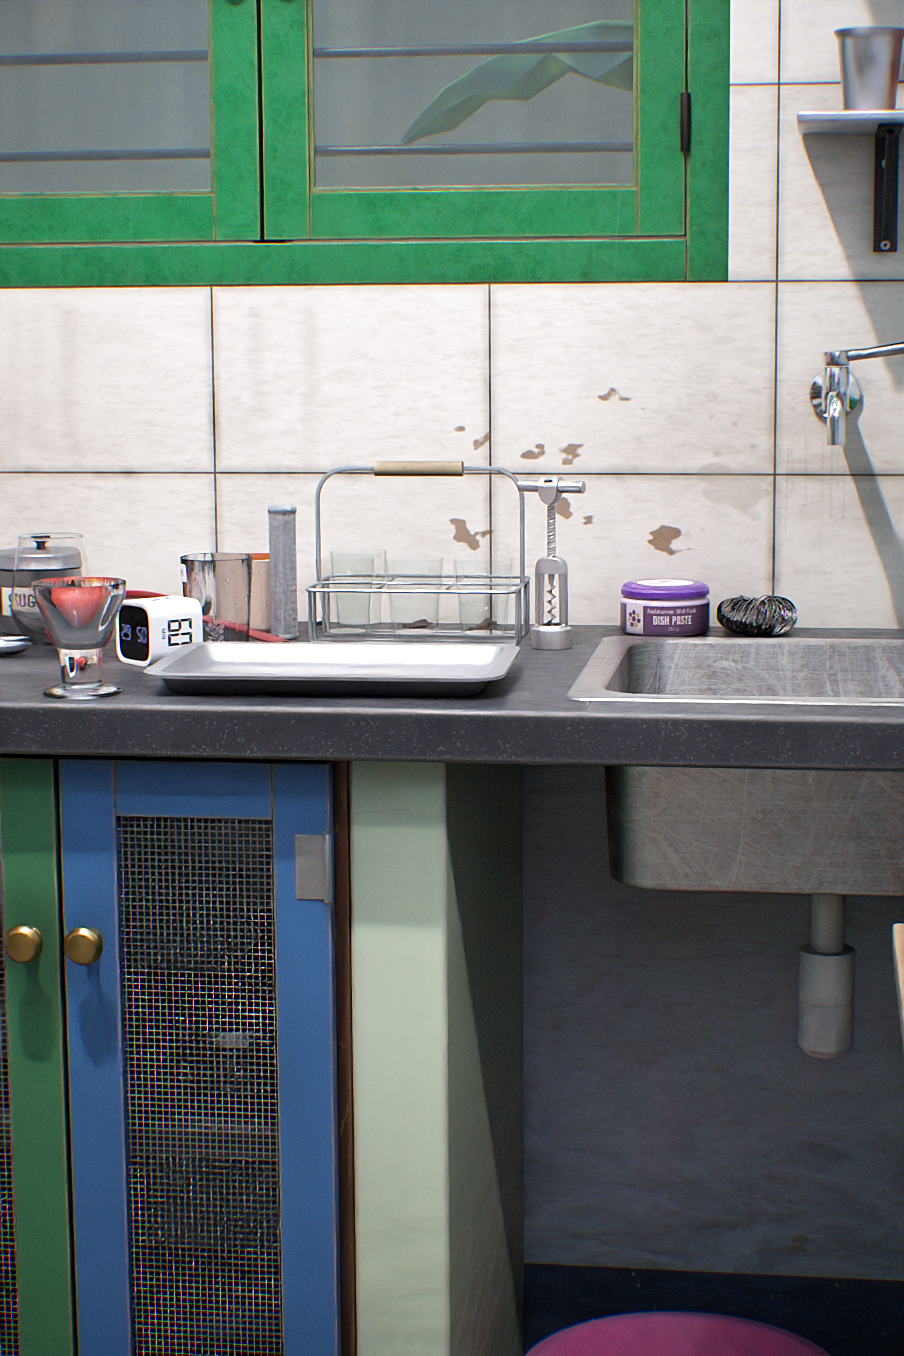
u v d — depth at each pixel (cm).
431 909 213.0
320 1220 216.6
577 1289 275.8
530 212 261.6
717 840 216.3
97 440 269.1
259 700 214.4
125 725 209.0
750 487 259.6
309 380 264.7
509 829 256.0
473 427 262.9
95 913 215.4
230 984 270.8
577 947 269.9
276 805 211.5
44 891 215.7
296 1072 214.9
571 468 262.1
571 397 260.9
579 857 268.3
